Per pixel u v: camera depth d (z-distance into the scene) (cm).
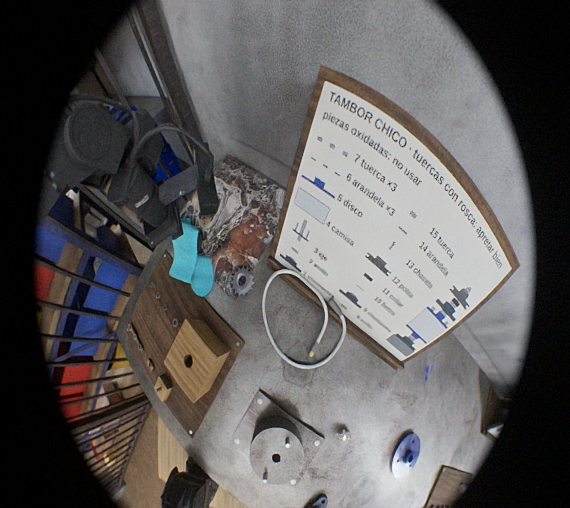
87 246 23.7
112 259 33.9
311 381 30.2
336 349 31.3
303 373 30.7
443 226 14.5
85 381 24.5
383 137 14.9
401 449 22.8
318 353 32.0
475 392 24.4
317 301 32.4
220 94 30.1
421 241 17.3
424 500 15.6
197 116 41.7
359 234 22.6
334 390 29.5
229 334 31.8
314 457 24.1
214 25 15.8
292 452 21.8
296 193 25.3
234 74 24.1
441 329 19.8
